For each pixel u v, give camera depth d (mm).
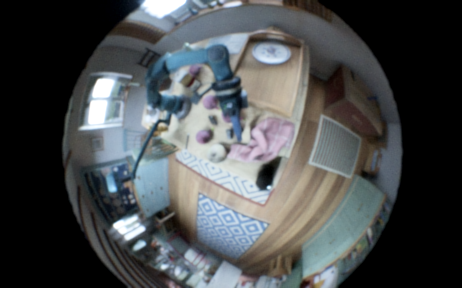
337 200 759
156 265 1395
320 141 843
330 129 767
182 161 1650
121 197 1050
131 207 1297
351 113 437
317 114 818
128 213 1129
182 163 1658
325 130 799
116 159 957
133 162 1152
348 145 663
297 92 280
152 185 1550
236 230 1431
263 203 1191
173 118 574
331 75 520
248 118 399
